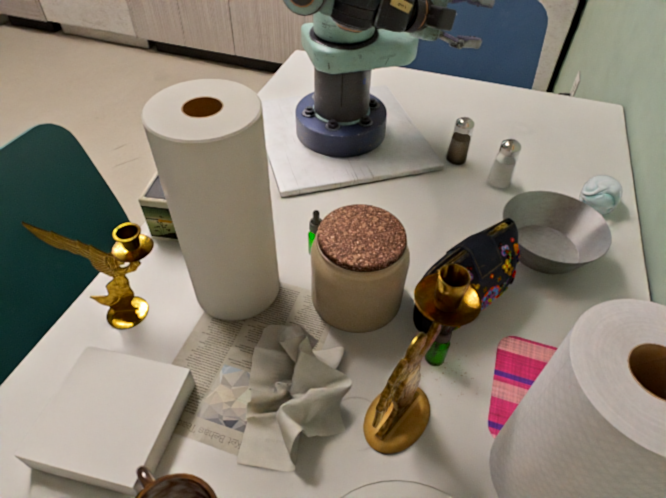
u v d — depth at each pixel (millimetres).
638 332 357
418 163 857
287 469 510
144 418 509
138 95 2433
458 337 626
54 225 840
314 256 588
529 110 1008
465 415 554
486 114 995
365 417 545
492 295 619
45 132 800
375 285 560
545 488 410
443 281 442
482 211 792
